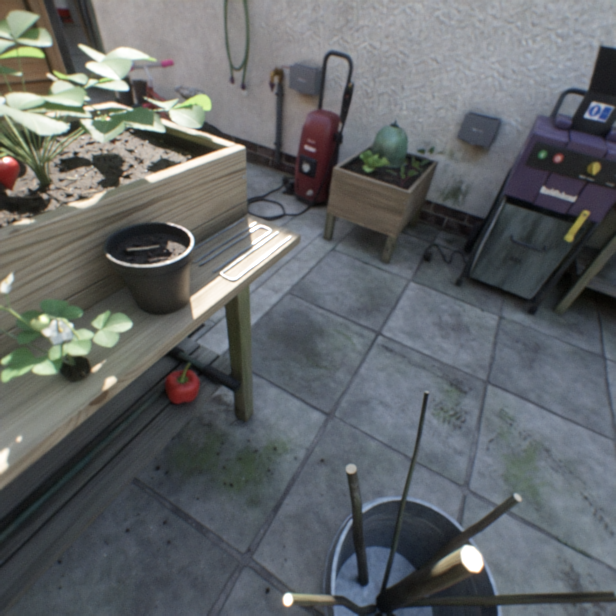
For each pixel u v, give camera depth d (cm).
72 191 44.3
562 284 192.5
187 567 80.9
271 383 121.4
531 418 124.2
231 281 48.5
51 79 61.6
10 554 61.6
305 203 221.9
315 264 176.6
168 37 234.7
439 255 198.3
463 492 102.4
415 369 133.9
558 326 164.9
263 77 220.1
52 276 36.3
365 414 116.7
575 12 143.6
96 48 358.8
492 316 163.9
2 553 61.4
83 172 48.0
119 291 44.2
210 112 253.2
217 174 51.9
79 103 35.8
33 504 65.5
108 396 34.8
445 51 170.5
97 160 50.9
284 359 129.2
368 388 124.6
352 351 136.3
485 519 64.4
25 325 29.7
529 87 163.6
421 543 80.5
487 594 64.9
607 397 136.9
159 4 224.4
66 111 34.9
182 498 91.3
